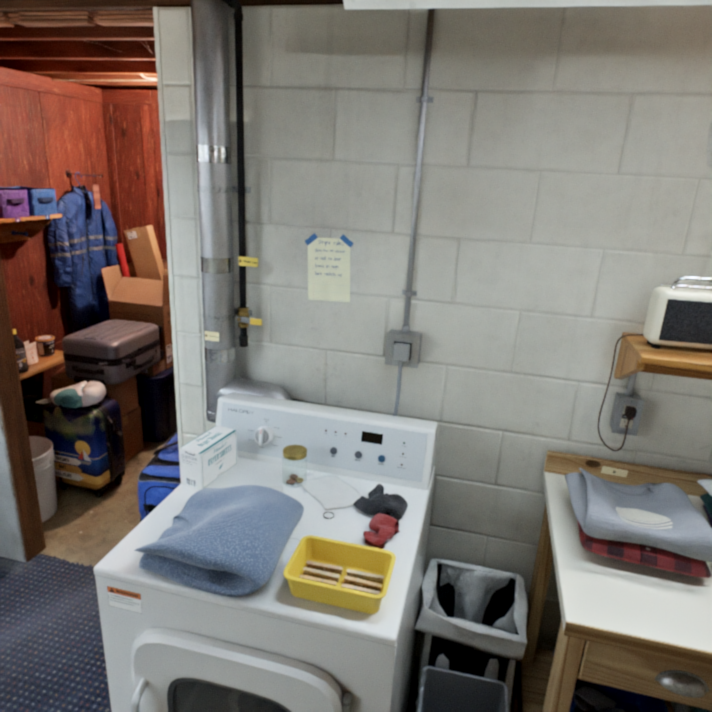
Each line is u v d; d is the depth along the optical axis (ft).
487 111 4.990
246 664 3.797
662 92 4.636
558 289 5.292
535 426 5.749
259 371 6.353
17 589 7.774
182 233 6.078
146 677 4.089
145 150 12.502
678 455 5.481
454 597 6.377
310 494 5.053
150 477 8.633
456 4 3.479
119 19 5.597
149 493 8.590
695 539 4.157
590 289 5.222
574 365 5.466
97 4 5.603
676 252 4.959
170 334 11.801
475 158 5.129
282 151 5.545
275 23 5.206
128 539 4.344
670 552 4.292
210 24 5.003
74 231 11.523
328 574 3.998
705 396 5.262
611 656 3.920
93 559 8.444
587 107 4.791
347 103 5.260
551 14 4.656
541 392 5.626
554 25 4.674
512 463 5.933
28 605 7.509
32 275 11.127
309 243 5.751
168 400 11.906
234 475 5.306
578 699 5.554
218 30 5.046
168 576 3.896
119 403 10.775
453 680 5.471
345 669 3.748
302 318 6.029
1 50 8.873
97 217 12.173
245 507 4.198
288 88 5.355
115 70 9.889
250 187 5.726
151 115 12.226
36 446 9.571
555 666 4.299
